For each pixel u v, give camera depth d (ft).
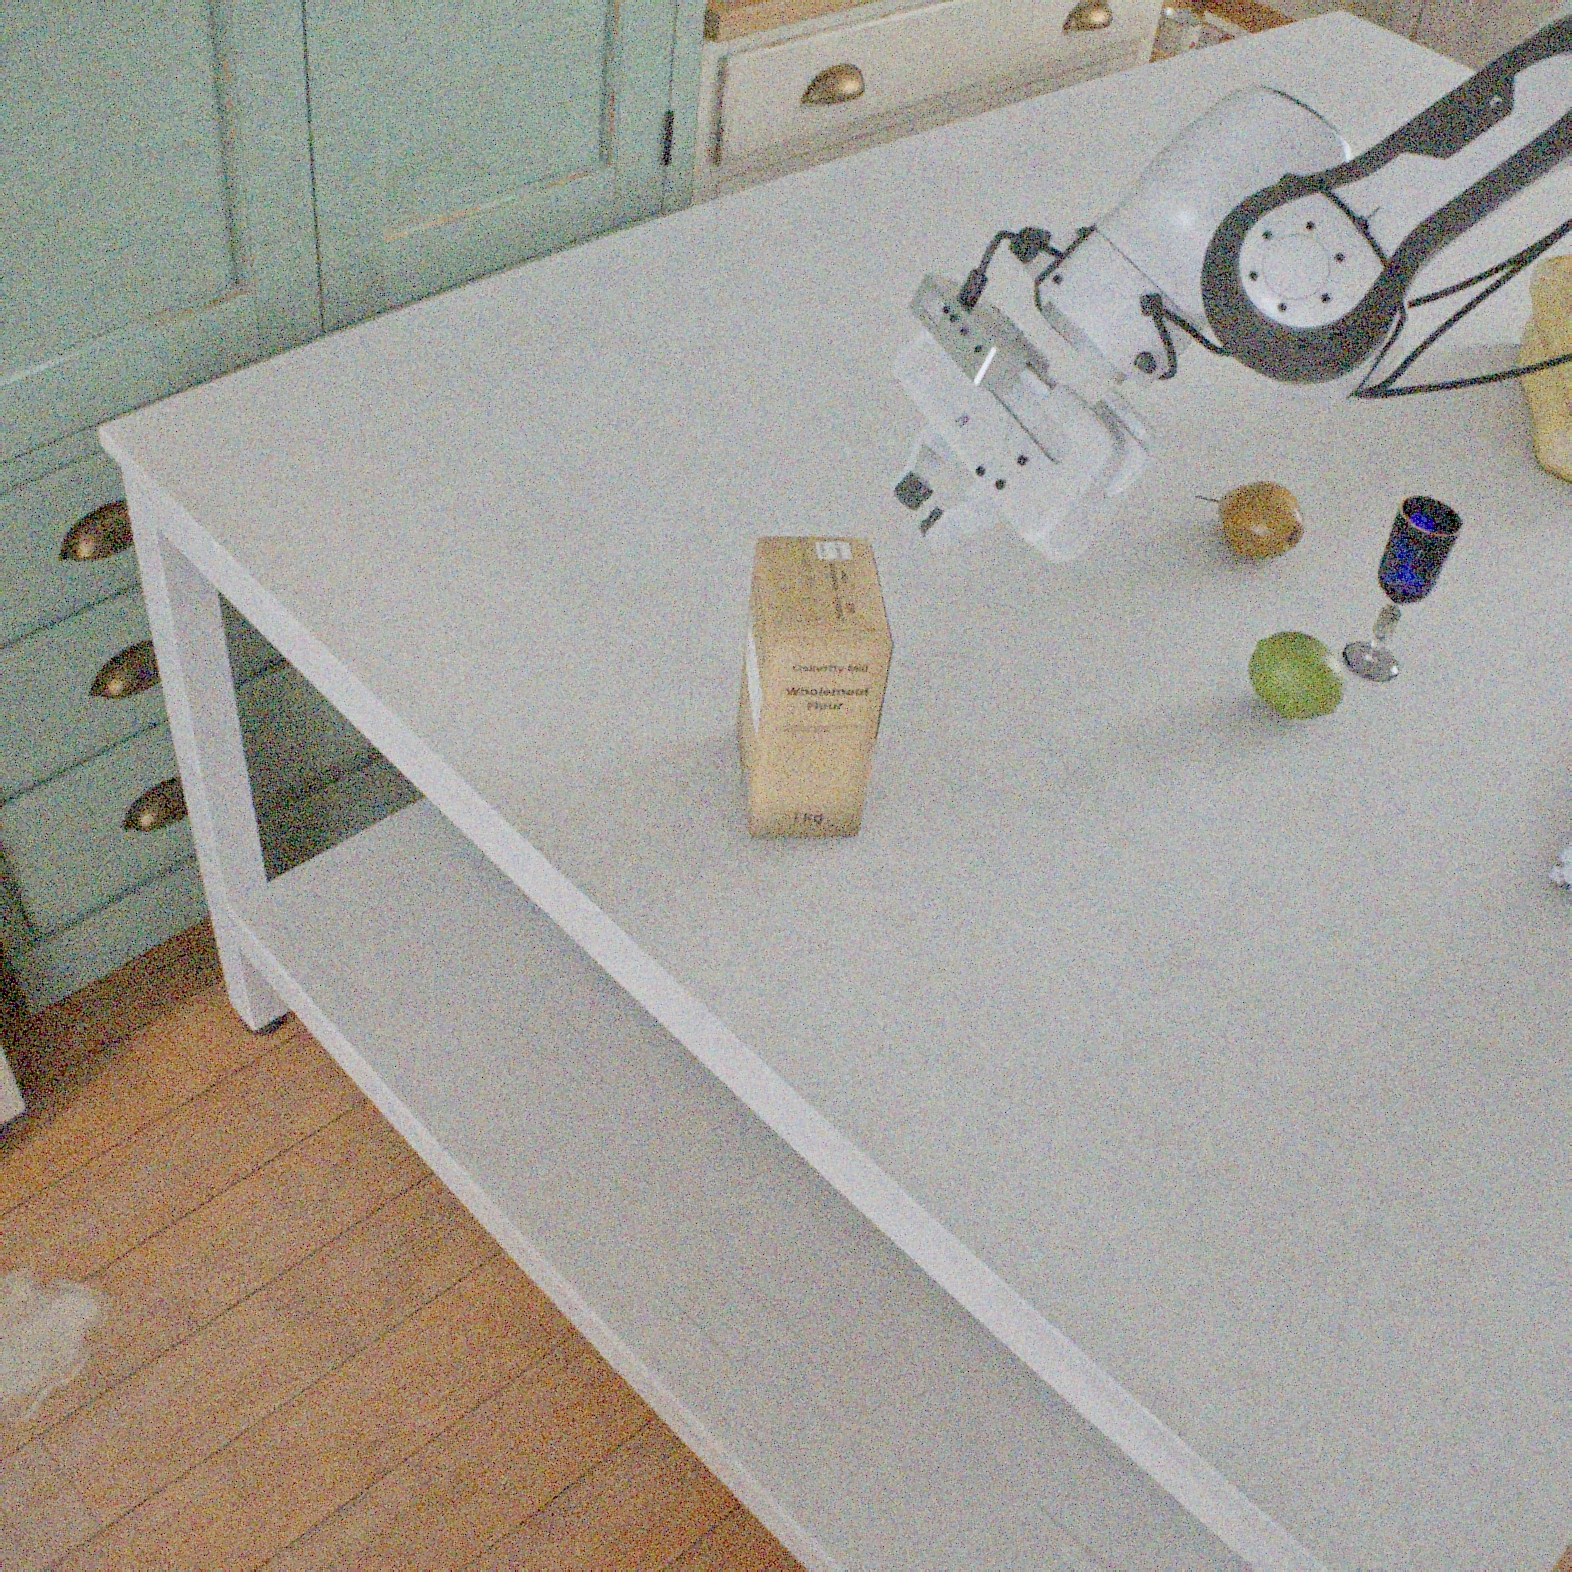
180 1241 5.608
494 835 3.771
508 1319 5.563
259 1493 5.035
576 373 4.835
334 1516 5.017
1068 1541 4.442
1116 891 3.664
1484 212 2.651
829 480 4.592
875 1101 3.228
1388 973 3.577
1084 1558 4.411
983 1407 4.702
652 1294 4.849
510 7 5.224
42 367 4.748
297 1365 5.354
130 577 5.423
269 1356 5.362
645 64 5.732
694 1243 4.980
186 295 5.000
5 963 6.045
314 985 5.475
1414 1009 3.514
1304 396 3.017
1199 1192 3.153
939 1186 3.111
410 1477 5.139
